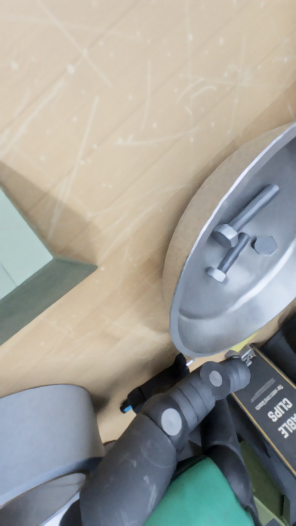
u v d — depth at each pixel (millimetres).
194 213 79
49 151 69
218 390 131
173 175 97
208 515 83
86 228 90
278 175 117
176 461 102
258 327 160
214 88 85
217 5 70
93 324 125
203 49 75
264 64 90
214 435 117
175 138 88
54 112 64
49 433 112
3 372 110
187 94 81
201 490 89
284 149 104
